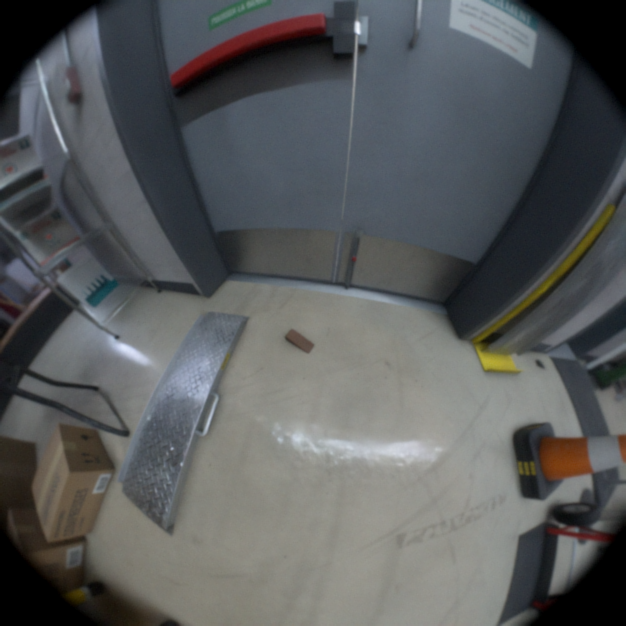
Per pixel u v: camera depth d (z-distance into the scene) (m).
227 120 0.263
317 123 0.271
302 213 0.534
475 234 0.377
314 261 0.715
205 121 0.254
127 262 0.682
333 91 0.188
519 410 0.276
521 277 0.256
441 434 0.316
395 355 0.525
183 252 0.527
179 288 0.780
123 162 0.189
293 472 0.289
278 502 0.232
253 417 0.388
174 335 0.582
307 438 0.353
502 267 0.333
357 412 0.399
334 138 0.301
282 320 0.648
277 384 0.463
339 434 0.359
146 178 0.260
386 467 0.284
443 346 0.535
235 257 0.791
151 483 0.185
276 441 0.345
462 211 0.343
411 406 0.393
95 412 0.263
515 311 0.319
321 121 0.265
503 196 0.231
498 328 0.430
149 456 0.238
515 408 0.288
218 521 0.173
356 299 0.736
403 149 0.275
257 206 0.535
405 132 0.235
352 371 0.492
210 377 0.452
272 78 0.162
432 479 0.234
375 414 0.390
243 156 0.371
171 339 0.566
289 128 0.291
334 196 0.456
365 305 0.707
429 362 0.492
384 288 0.739
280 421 0.385
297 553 0.137
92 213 0.336
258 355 0.534
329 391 0.448
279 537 0.166
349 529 0.180
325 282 0.821
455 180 0.281
